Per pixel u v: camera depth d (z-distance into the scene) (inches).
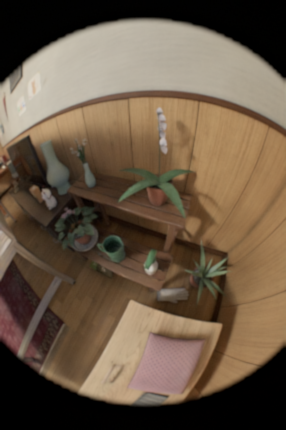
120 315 28.23
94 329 24.45
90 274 36.39
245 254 25.50
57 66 10.88
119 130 22.84
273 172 14.89
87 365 14.92
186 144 20.25
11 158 28.98
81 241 27.61
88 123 23.43
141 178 30.25
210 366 10.71
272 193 17.47
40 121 25.50
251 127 12.47
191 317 26.93
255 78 5.82
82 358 16.51
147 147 23.74
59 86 16.03
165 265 26.80
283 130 8.73
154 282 24.33
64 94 17.96
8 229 13.11
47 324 21.81
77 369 12.72
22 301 24.36
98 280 35.24
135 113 19.09
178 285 34.07
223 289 29.07
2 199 68.27
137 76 13.28
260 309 11.37
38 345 14.44
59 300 28.97
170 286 34.04
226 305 23.26
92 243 30.38
